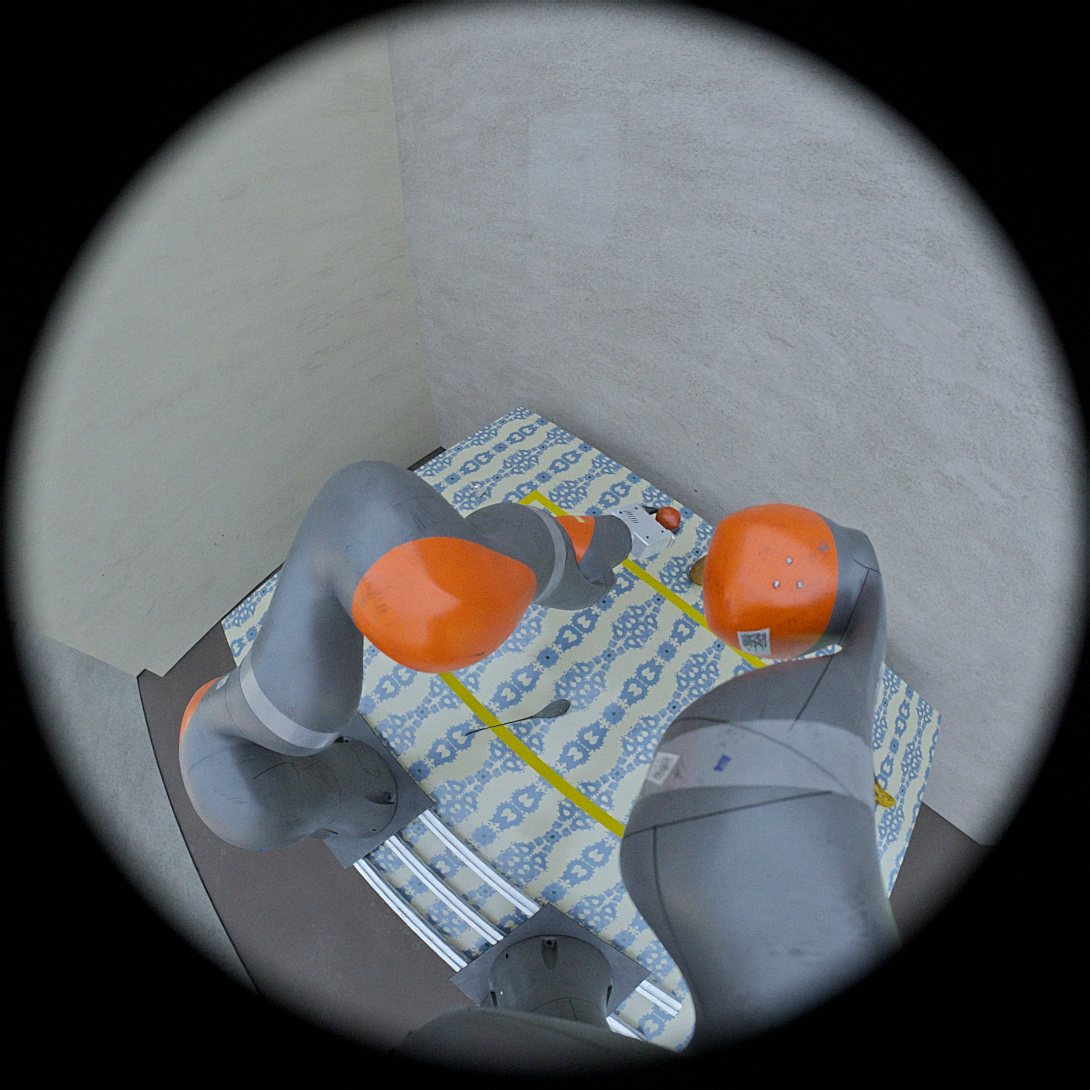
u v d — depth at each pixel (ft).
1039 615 1.379
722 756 0.439
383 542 0.886
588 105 1.745
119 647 3.366
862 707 0.431
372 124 2.590
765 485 3.277
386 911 2.872
